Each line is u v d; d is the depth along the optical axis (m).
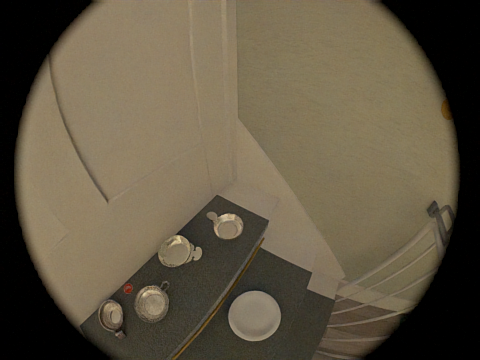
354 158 0.311
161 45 0.194
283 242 0.574
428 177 0.192
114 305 0.210
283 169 0.456
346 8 0.144
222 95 0.370
